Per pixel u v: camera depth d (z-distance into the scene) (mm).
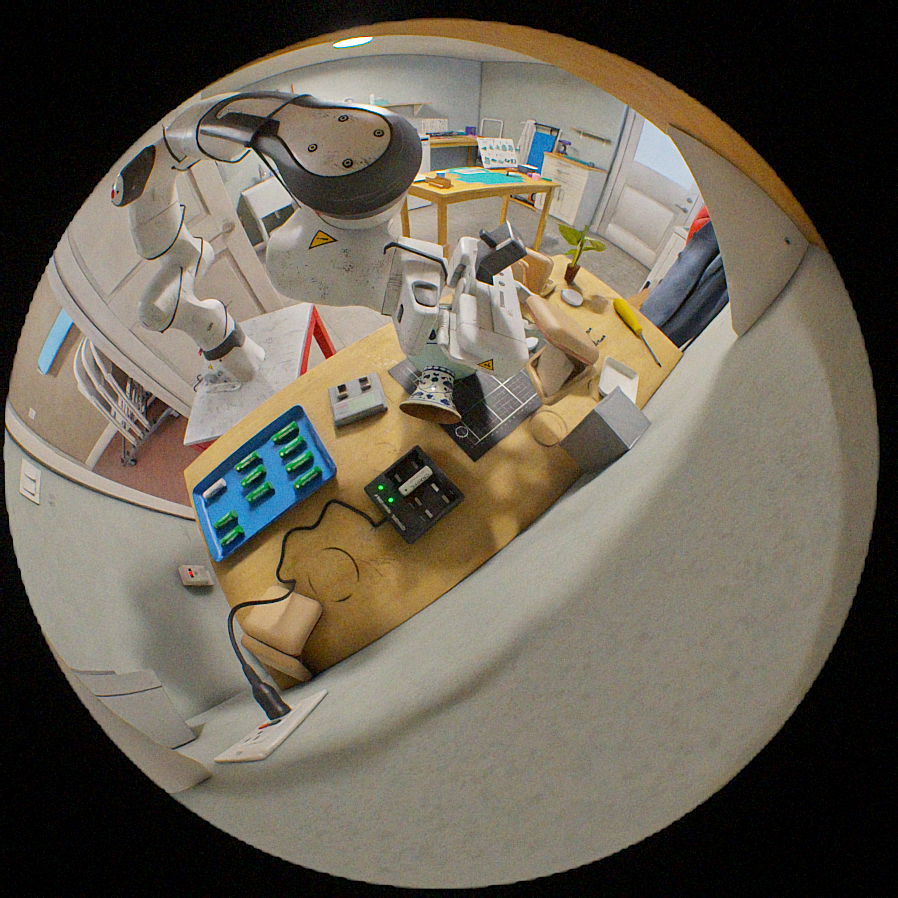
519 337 252
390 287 223
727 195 58
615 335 498
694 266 377
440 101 1469
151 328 297
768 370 69
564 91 823
